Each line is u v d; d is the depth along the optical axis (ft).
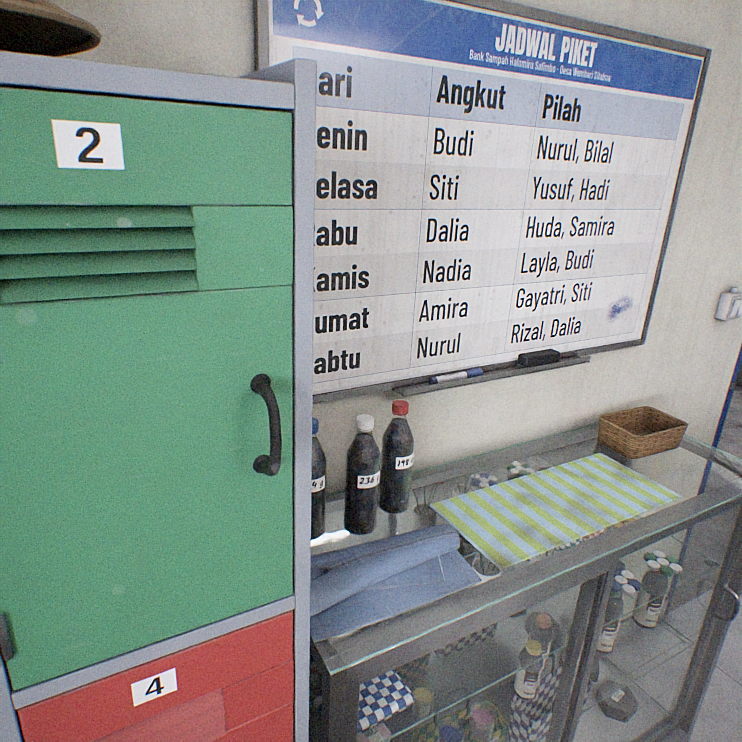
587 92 3.808
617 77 3.895
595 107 3.886
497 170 3.651
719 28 4.300
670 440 4.636
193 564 1.909
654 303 5.044
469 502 3.841
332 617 2.821
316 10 2.786
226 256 1.620
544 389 4.683
